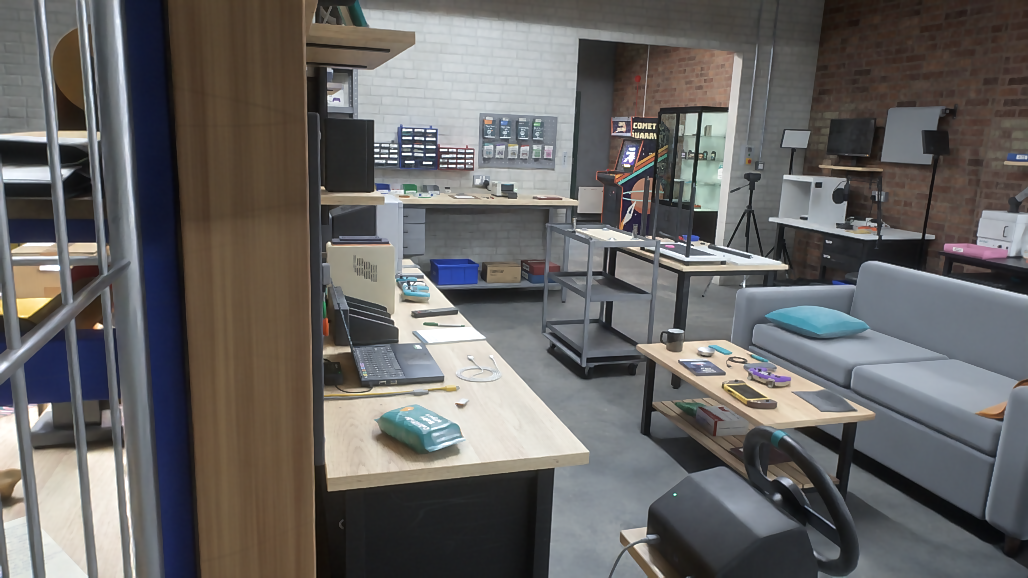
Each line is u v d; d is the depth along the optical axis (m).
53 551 0.891
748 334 3.994
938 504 2.981
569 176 6.618
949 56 5.720
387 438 1.587
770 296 3.980
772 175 7.261
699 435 3.173
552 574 2.393
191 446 0.714
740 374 3.115
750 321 3.978
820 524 1.186
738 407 2.726
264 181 0.590
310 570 0.676
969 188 5.580
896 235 5.750
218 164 0.577
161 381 0.681
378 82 5.944
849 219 6.768
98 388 0.666
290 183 0.597
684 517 1.232
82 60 0.474
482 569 1.639
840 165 6.554
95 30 0.532
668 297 6.694
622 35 6.478
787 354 3.693
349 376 1.972
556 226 4.781
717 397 2.853
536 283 6.236
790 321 3.740
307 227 0.609
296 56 0.577
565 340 4.558
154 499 0.621
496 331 5.302
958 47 5.644
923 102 5.961
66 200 0.608
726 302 6.585
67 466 1.109
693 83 9.278
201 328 0.601
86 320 0.850
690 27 6.655
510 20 6.152
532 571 1.630
